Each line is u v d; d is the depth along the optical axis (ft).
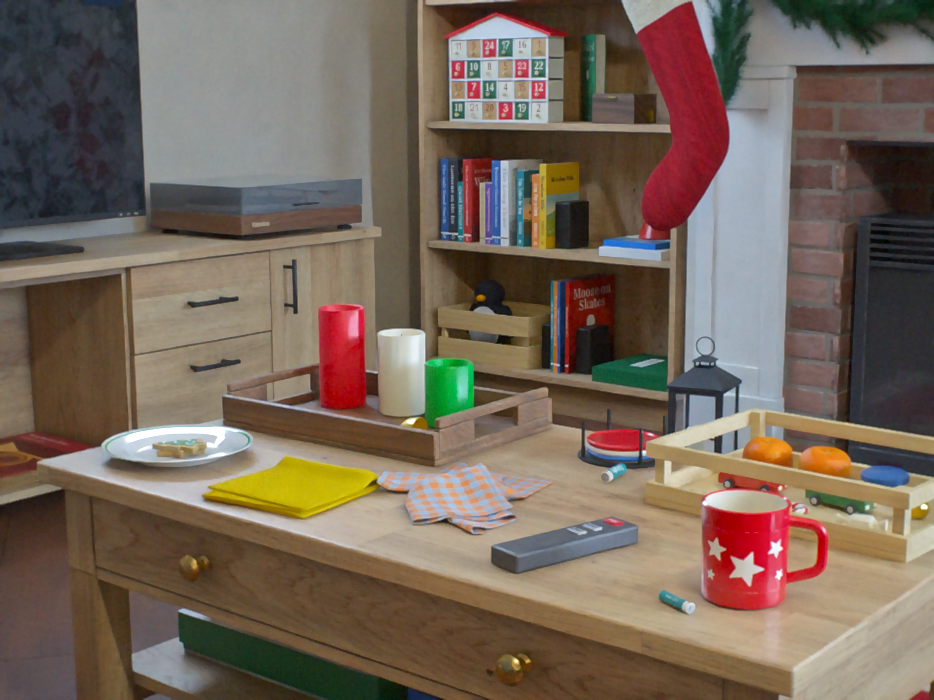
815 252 11.090
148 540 5.949
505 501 5.487
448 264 14.209
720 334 11.637
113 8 10.999
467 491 5.585
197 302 10.886
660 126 12.082
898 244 10.875
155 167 12.370
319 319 7.081
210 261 11.111
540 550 4.814
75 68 10.798
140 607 8.448
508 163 13.315
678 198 10.630
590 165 13.704
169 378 10.928
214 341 11.239
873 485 4.907
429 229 13.930
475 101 13.704
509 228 13.435
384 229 14.690
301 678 6.179
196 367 10.954
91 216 11.059
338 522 5.348
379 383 6.971
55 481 6.167
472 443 6.307
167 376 10.911
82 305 10.924
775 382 11.350
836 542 5.026
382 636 5.139
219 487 5.690
